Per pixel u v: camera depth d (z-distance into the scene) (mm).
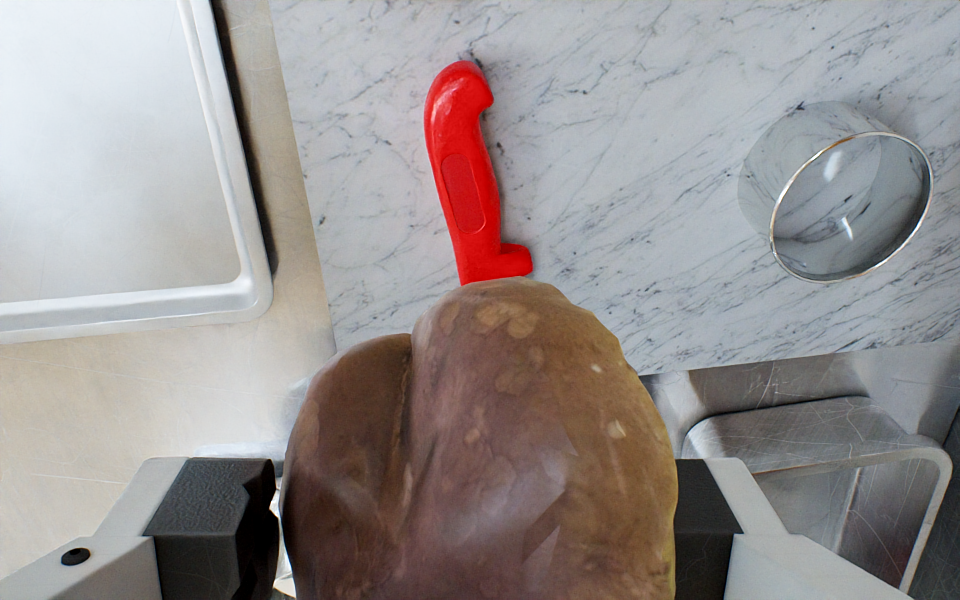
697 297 451
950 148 418
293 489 94
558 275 429
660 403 496
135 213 374
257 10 333
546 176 394
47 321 391
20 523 479
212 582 82
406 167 381
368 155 375
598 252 424
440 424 83
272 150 368
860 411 495
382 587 79
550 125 379
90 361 420
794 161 368
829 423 488
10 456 449
